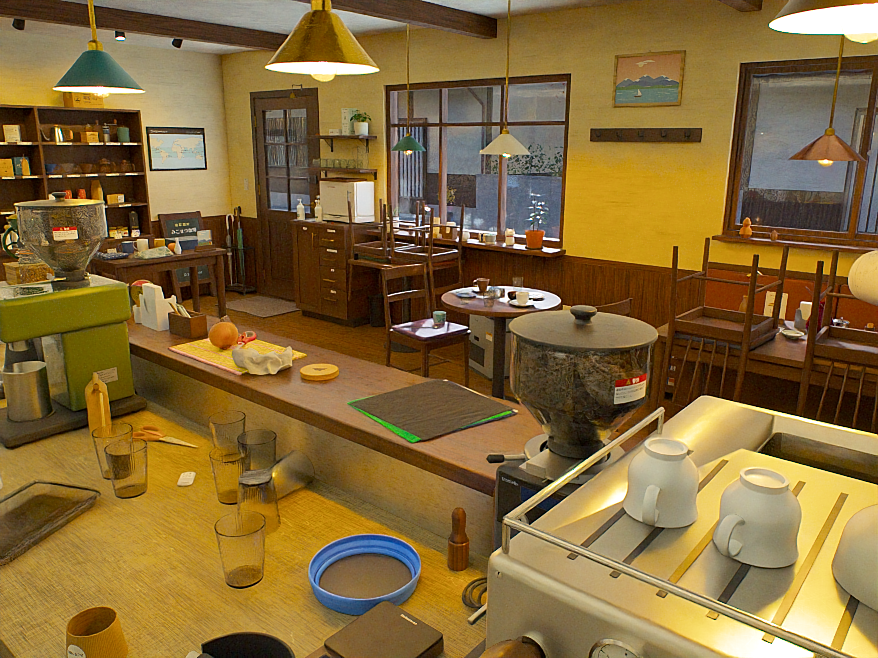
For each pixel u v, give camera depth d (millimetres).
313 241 6006
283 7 4565
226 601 1066
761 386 3833
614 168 4574
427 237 5489
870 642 415
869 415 3514
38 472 1475
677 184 4327
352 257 5432
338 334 5838
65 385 1704
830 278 3041
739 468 641
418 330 4309
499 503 863
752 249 4115
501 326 4046
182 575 1129
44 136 5775
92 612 958
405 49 5505
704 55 4076
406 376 1621
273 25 5267
